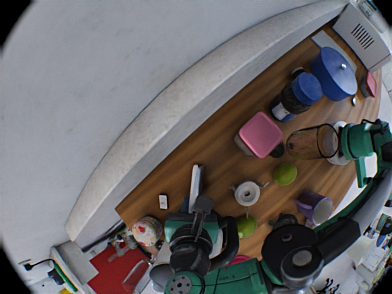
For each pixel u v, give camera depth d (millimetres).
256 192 313
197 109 172
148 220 350
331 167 318
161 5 65
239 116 374
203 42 137
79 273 205
